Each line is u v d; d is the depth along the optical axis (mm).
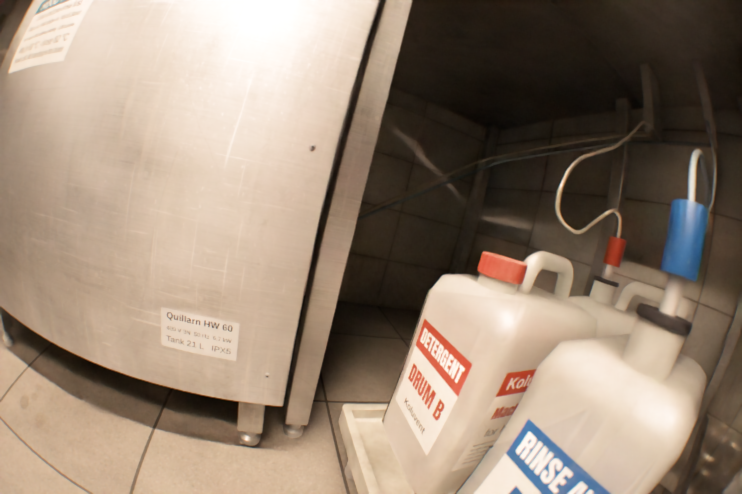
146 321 240
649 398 75
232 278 258
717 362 148
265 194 253
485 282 251
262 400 289
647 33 227
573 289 641
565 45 419
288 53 233
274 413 420
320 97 249
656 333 91
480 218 1122
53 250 195
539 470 114
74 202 198
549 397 133
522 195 907
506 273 236
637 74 355
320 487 291
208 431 329
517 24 429
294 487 281
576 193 683
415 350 302
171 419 319
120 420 262
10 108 127
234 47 218
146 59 195
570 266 277
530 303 223
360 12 240
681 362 102
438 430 222
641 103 436
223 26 210
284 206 259
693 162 86
